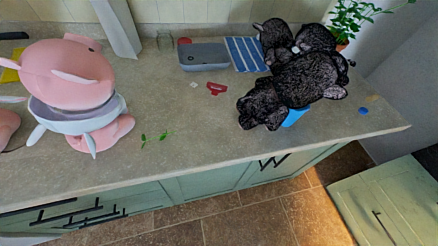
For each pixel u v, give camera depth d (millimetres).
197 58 712
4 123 426
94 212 795
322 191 1393
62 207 633
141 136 483
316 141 552
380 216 981
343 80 665
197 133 519
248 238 1155
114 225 1113
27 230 758
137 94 576
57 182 404
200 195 1098
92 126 370
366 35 1083
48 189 394
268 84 475
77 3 615
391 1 929
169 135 504
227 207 1247
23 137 454
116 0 528
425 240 820
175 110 557
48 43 314
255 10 778
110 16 538
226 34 832
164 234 1115
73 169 423
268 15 812
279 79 424
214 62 710
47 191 392
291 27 886
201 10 724
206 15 745
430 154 735
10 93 523
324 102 658
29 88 316
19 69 311
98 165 434
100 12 535
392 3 941
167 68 663
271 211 1266
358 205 1104
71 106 345
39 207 470
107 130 422
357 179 1074
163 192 802
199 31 788
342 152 1626
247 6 756
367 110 642
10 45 633
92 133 419
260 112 463
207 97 603
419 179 797
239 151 501
